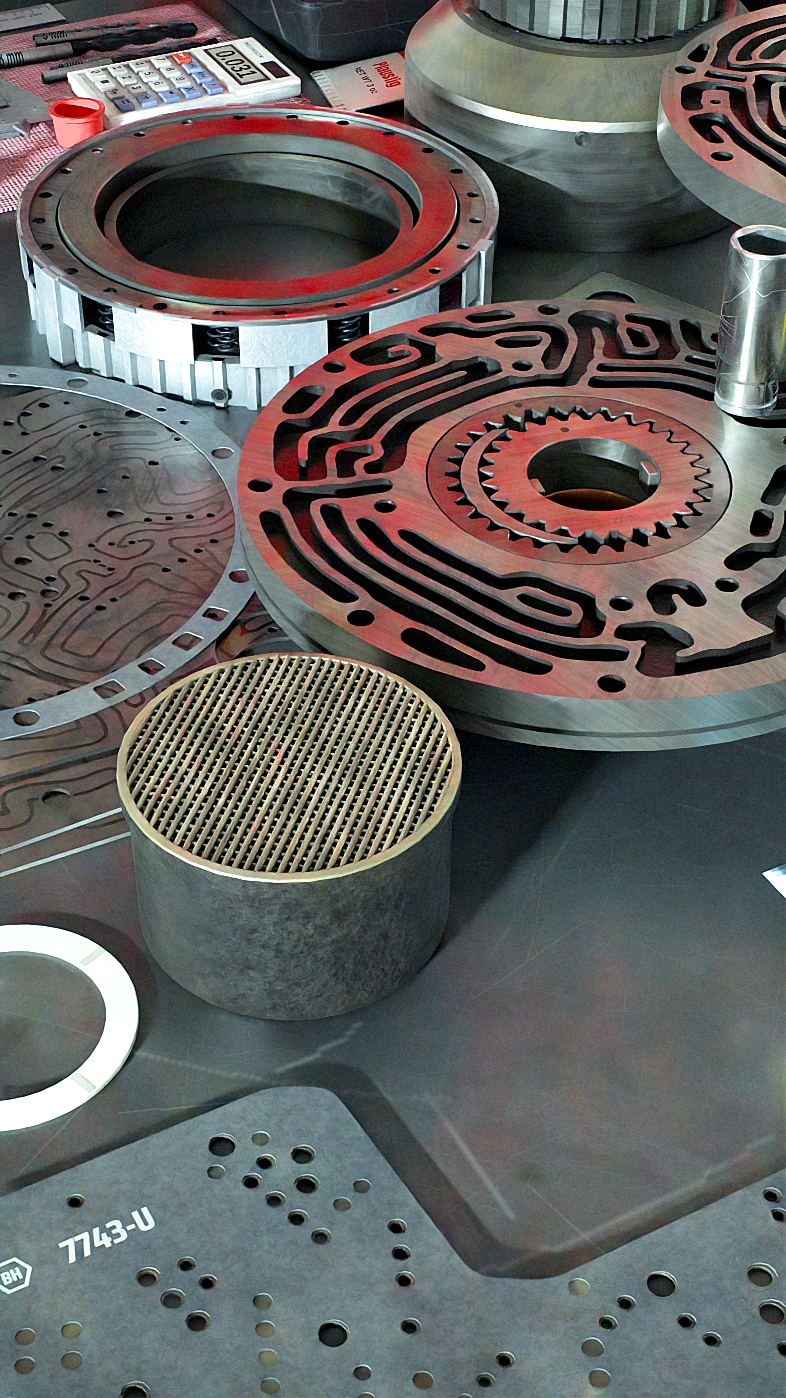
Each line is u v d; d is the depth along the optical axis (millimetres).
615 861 620
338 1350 487
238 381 815
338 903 541
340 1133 537
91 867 617
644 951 591
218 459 784
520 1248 513
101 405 816
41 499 764
